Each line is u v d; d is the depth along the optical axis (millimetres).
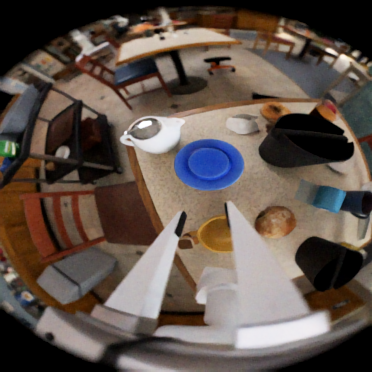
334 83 533
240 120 304
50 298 598
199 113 333
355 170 282
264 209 327
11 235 656
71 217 1274
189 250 353
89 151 1031
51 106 1345
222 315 162
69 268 736
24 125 288
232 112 323
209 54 987
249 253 55
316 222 310
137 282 52
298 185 314
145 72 624
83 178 1047
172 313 1176
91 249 1158
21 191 976
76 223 577
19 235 770
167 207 353
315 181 307
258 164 324
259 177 326
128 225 654
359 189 283
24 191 1025
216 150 247
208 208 342
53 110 1325
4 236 552
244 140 325
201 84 1019
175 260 358
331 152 211
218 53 971
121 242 672
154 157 352
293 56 782
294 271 320
